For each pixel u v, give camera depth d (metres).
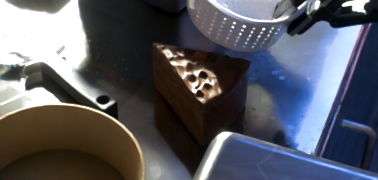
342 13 0.943
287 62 1.061
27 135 0.929
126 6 1.125
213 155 0.116
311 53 1.072
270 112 1.005
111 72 1.044
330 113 1.007
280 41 1.085
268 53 1.071
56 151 0.947
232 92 0.951
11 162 0.935
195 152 0.963
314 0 1.140
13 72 1.041
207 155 0.117
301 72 1.049
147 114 1.000
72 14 1.113
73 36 1.085
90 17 1.110
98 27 1.097
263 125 0.991
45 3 1.127
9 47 1.053
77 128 0.931
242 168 0.114
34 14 1.112
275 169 0.114
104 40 1.081
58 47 1.050
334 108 1.022
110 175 0.926
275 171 0.114
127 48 1.072
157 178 0.937
